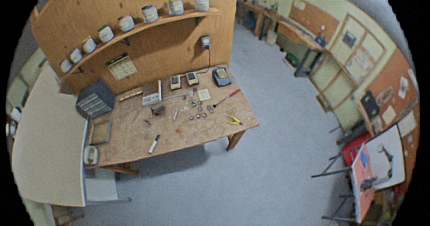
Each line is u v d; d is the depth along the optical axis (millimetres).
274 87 1977
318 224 791
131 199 1086
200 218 1049
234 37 2904
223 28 727
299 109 1755
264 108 1754
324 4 907
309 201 1028
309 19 1480
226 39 818
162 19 462
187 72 976
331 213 814
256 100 1825
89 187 861
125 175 1237
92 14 268
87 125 770
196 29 684
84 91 592
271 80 2064
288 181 1219
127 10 391
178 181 1262
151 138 697
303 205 1017
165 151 661
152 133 714
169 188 1214
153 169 1316
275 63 2354
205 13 490
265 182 1243
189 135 712
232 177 1293
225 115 779
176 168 1339
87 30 322
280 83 2037
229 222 1021
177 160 1387
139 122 751
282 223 942
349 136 1100
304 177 1215
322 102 1756
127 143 673
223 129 732
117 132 708
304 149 1414
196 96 853
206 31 718
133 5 384
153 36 618
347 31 755
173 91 879
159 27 582
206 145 1487
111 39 425
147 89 842
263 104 1790
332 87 1640
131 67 736
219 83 870
